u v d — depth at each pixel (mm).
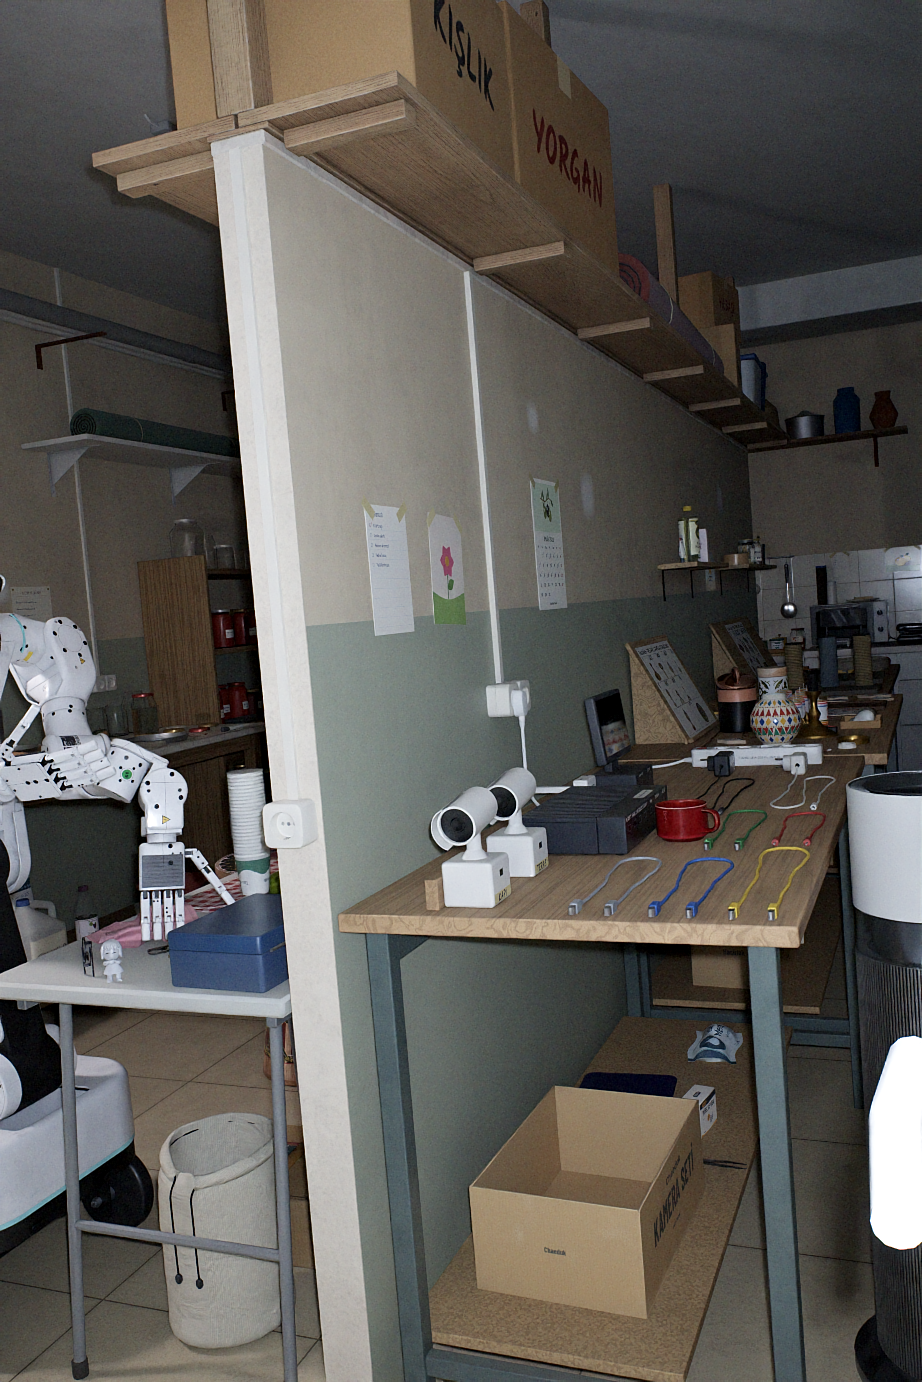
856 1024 2812
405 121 1589
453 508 2191
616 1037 2884
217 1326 2071
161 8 2832
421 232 2107
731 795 2399
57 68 3086
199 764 5090
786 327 5904
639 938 1522
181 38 1794
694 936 1495
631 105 3608
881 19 3181
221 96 1630
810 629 7423
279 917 1896
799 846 1885
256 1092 3224
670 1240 1889
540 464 2693
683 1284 1833
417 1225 1733
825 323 5884
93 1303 2263
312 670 1670
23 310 4148
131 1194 2486
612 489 3290
